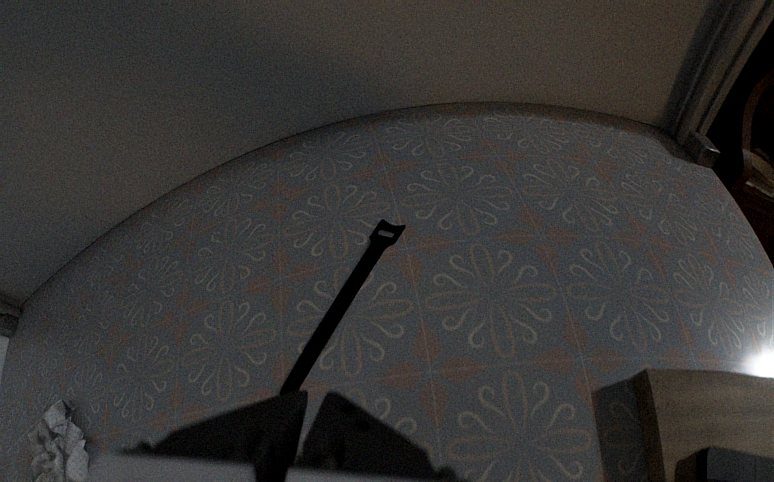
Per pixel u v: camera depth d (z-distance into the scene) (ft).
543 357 0.514
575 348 0.489
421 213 0.607
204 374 0.784
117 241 1.020
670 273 0.383
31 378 1.172
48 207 0.824
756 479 0.254
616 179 0.408
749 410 0.277
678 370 0.362
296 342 0.698
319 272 0.689
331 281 0.677
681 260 0.362
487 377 0.553
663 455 0.378
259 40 0.385
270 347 0.721
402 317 0.616
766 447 0.253
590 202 0.451
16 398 1.225
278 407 0.356
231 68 0.475
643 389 0.407
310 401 0.678
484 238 0.555
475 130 0.550
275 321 0.721
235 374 0.750
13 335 1.344
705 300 0.344
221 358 0.768
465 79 0.463
